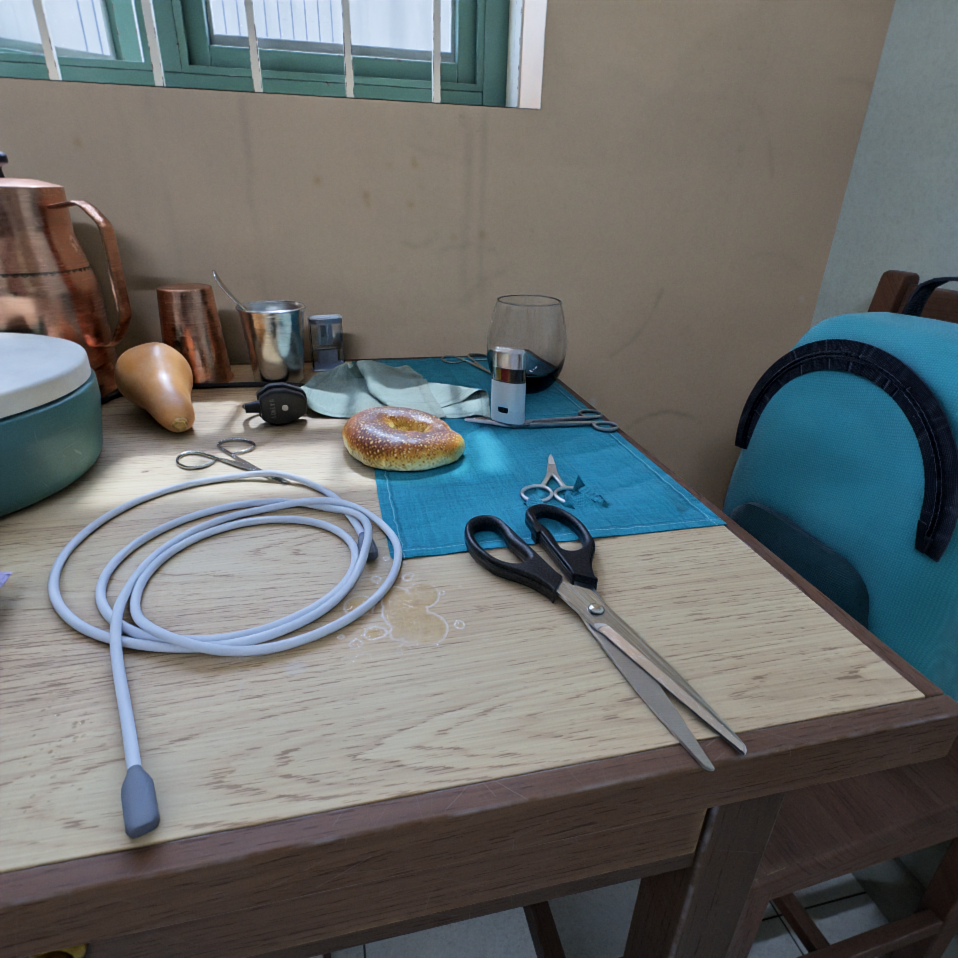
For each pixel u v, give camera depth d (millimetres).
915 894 842
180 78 779
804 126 827
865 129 841
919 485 525
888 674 297
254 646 294
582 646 310
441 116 723
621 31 728
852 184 869
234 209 715
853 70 810
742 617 334
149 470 483
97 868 204
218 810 224
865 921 890
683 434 997
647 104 770
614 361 912
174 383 559
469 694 278
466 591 349
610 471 502
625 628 313
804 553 625
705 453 1023
